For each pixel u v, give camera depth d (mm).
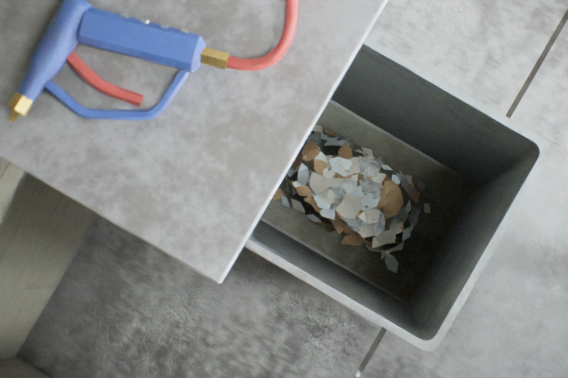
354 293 1714
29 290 1977
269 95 1229
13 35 1232
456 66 2157
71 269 2139
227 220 1223
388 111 1957
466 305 2137
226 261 1221
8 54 1231
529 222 2144
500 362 2132
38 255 1911
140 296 2137
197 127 1228
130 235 2142
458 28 2160
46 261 1977
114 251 2141
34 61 1209
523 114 2153
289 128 1228
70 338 2133
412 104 1801
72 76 1230
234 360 2132
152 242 1222
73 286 2138
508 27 2160
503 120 1600
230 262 1222
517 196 1595
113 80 1230
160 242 1222
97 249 2141
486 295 2138
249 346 2133
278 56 1214
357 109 2096
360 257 2137
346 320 2135
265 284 2138
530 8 2162
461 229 2026
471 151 1891
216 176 1225
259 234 1785
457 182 2143
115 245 2141
